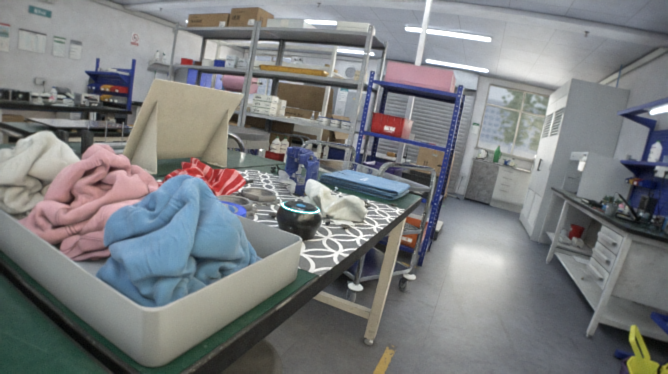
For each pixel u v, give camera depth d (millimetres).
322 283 608
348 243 770
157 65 6897
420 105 7671
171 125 1160
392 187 1437
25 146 529
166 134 1172
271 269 464
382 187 1334
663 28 2694
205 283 405
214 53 8334
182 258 339
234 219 434
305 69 3100
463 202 6631
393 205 1240
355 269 2147
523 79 6376
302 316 1846
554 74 5388
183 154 1332
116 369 301
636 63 3614
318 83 3540
